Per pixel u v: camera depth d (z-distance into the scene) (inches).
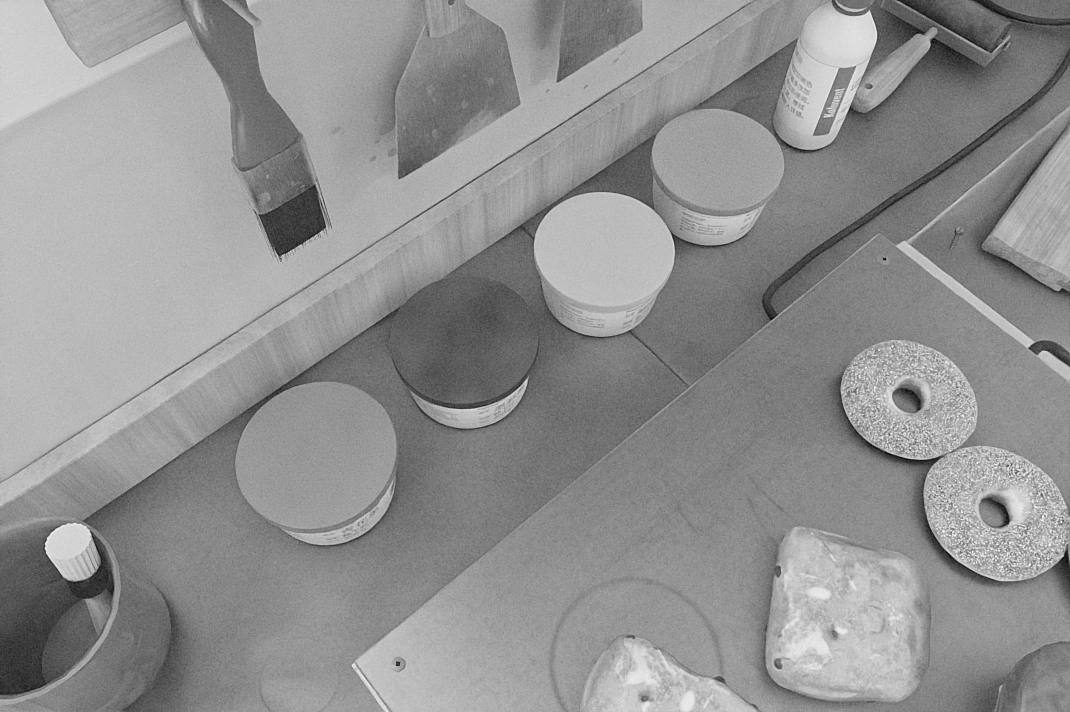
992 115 33.11
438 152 22.97
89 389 22.90
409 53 22.35
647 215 27.79
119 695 21.43
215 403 25.66
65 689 19.51
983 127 32.82
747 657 20.29
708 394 23.46
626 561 21.31
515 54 25.16
